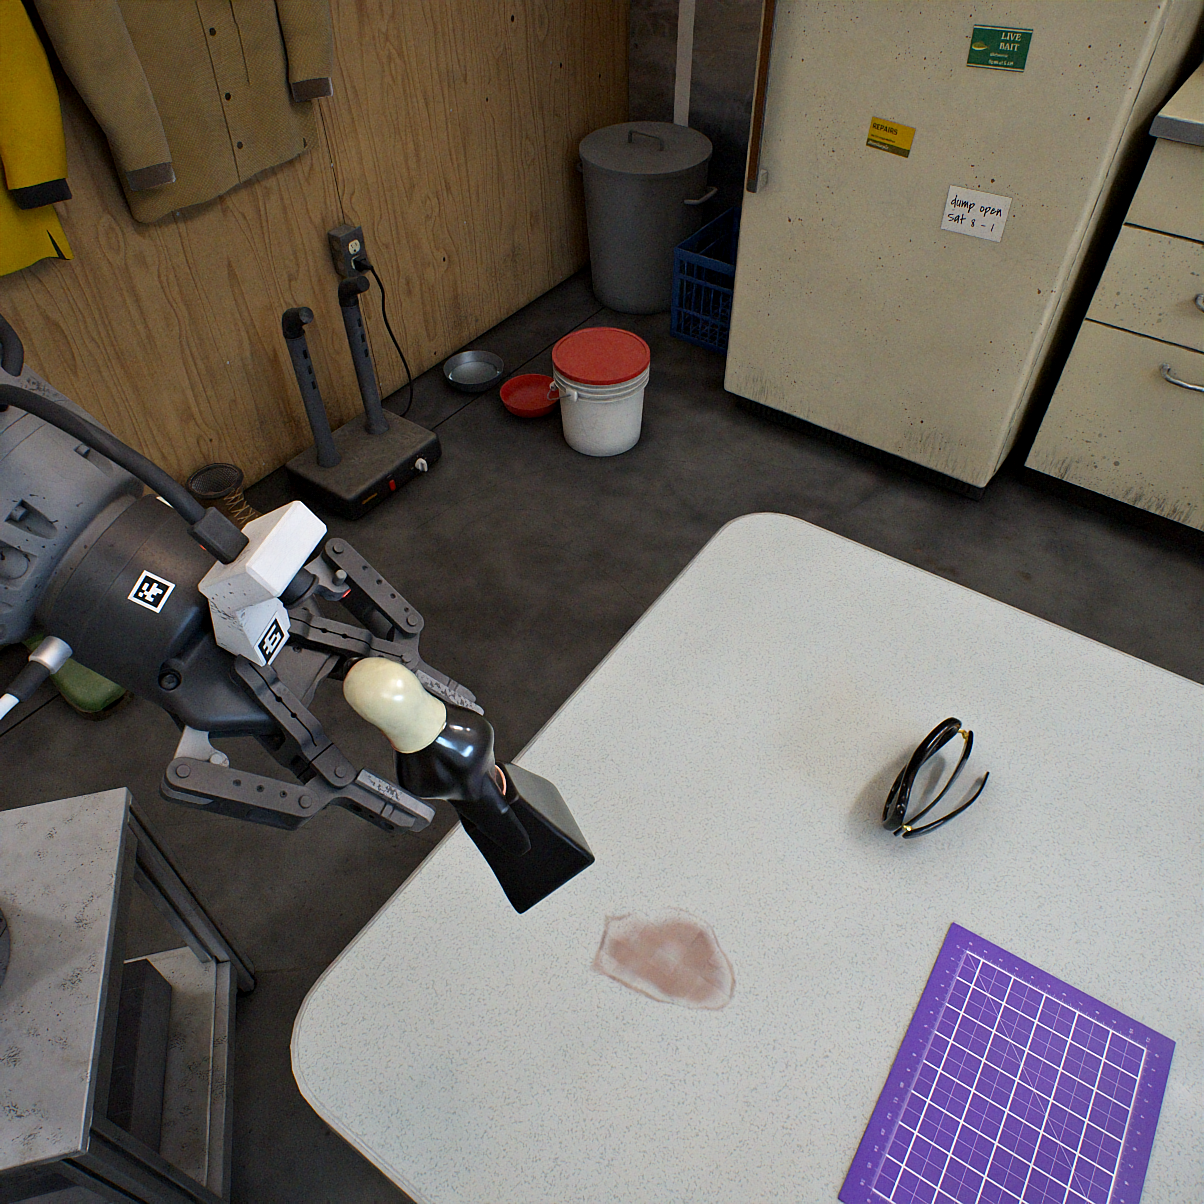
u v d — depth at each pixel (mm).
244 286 2079
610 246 2767
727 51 2636
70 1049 901
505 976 761
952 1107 689
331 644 403
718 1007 742
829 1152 672
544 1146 676
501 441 2472
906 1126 681
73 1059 895
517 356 2755
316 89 1872
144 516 367
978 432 2079
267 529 330
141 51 1601
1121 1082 699
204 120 1731
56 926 987
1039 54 1583
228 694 378
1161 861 824
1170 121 1609
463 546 2195
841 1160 668
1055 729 922
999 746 909
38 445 344
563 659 1954
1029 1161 664
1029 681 964
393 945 780
